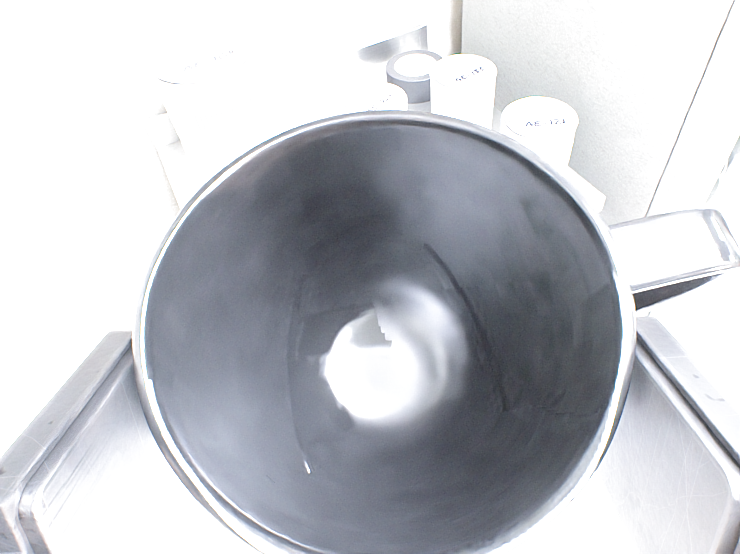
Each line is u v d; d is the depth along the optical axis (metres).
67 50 0.866
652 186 0.819
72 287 0.919
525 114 0.785
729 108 0.705
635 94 0.776
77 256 1.032
